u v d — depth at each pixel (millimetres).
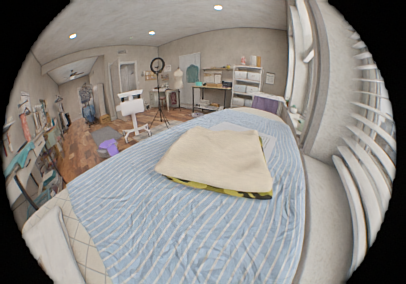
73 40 766
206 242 101
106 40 1758
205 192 161
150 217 123
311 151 320
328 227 109
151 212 130
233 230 111
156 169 161
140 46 3146
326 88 207
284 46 1682
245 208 135
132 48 2949
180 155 171
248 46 2227
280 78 2218
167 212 132
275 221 112
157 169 161
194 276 69
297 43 647
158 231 109
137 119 3425
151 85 4429
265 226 110
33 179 434
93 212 110
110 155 1607
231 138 228
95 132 2703
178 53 3464
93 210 113
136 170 195
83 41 1113
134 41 2605
